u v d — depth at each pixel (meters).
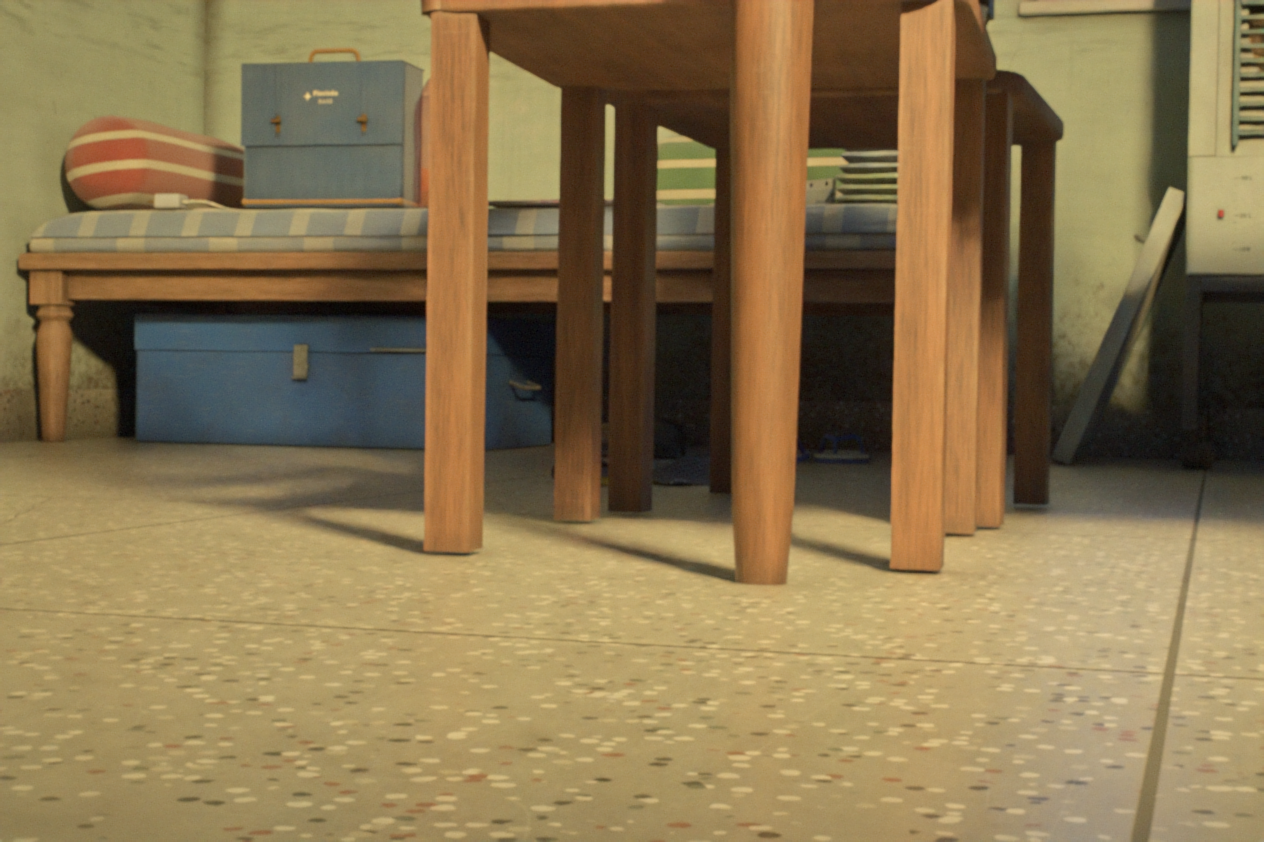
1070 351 3.959
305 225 3.632
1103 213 3.936
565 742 0.757
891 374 4.062
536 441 3.976
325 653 0.988
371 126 3.649
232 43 4.471
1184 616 1.209
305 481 2.565
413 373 3.704
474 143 1.520
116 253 3.720
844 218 3.351
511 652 1.002
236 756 0.719
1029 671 0.965
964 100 1.796
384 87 3.642
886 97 1.923
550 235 3.492
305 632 1.067
